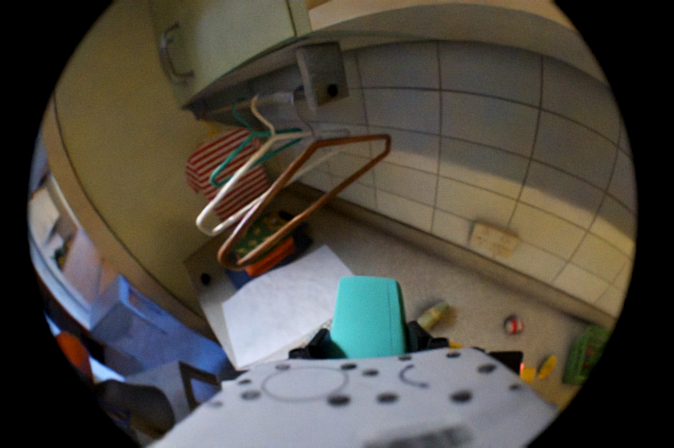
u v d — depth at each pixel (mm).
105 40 250
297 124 739
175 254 799
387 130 501
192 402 395
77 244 1808
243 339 517
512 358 59
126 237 607
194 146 734
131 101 476
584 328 233
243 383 55
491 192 390
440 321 458
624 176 100
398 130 479
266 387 52
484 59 248
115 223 558
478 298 471
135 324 1513
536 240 347
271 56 204
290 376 61
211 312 602
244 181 822
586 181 200
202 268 773
